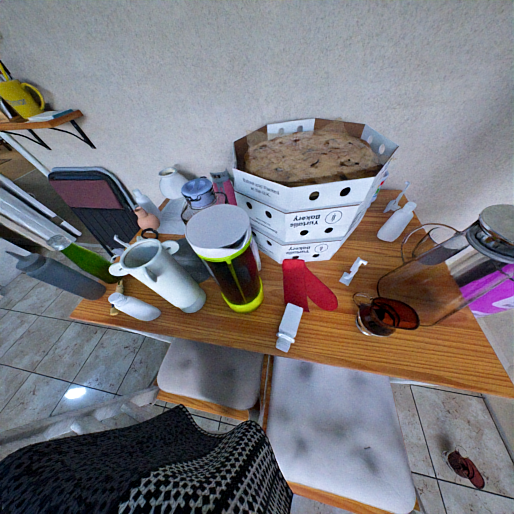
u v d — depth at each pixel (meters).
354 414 0.486
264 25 0.435
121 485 0.211
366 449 0.455
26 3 0.470
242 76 0.517
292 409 0.501
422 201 0.743
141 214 0.606
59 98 0.648
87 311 0.485
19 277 1.573
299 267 0.505
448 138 0.556
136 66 0.538
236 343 0.401
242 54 0.481
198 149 0.718
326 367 0.556
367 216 0.618
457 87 0.466
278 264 0.525
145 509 0.191
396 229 0.498
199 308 0.455
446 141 0.563
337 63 0.466
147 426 0.357
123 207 0.968
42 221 1.559
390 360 0.355
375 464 0.433
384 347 0.370
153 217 0.639
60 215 2.145
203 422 0.866
